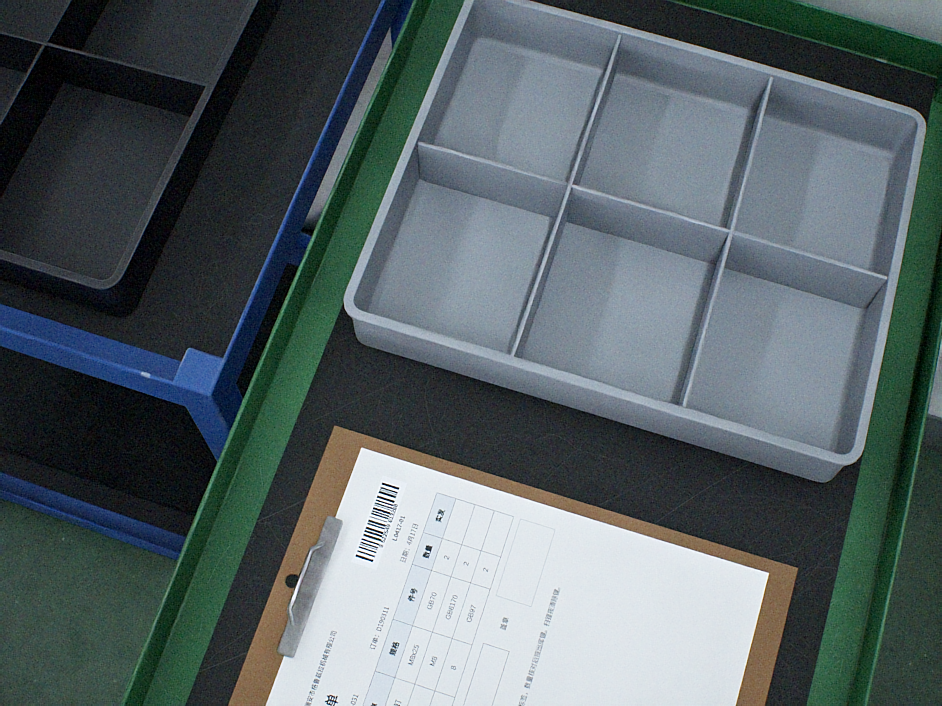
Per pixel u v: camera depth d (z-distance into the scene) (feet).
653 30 3.403
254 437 2.945
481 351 2.819
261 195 3.192
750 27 3.412
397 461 2.913
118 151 3.229
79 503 5.157
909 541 5.567
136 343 3.032
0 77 3.321
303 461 2.921
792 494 2.899
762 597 2.796
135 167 3.210
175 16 3.398
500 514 2.866
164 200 3.031
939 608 5.448
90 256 3.110
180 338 3.038
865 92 3.335
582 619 2.775
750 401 2.976
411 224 3.150
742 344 3.032
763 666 2.738
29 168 3.209
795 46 3.390
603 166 3.220
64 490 5.176
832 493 2.900
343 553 2.828
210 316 3.061
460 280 3.091
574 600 2.791
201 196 3.191
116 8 3.410
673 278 3.099
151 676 2.713
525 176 3.021
